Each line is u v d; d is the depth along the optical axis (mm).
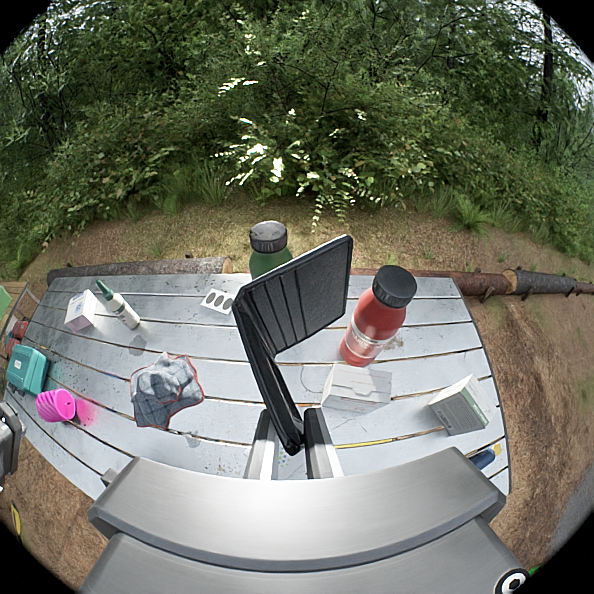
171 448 259
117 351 368
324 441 68
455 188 1692
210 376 353
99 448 222
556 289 1235
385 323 251
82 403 273
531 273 1251
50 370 298
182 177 1756
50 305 438
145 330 408
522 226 1687
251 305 137
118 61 1427
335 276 161
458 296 467
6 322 375
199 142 2100
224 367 366
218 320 431
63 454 177
